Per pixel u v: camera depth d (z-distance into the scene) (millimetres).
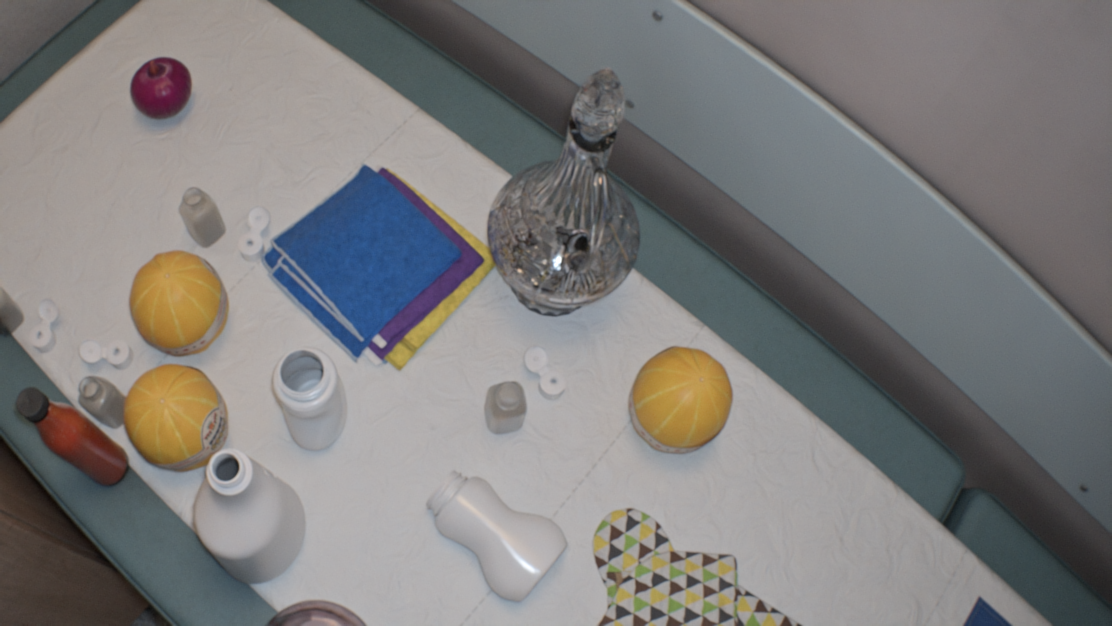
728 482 863
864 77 676
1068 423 734
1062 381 707
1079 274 625
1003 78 563
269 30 1049
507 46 1012
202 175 971
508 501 851
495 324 917
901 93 657
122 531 825
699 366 790
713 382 785
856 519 850
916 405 939
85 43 1041
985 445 885
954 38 575
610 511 850
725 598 803
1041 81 536
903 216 740
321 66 1030
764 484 863
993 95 582
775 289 992
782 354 916
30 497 1035
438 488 806
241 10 1061
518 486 857
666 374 794
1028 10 504
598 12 841
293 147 987
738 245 984
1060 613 809
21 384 875
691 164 918
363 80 1024
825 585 825
